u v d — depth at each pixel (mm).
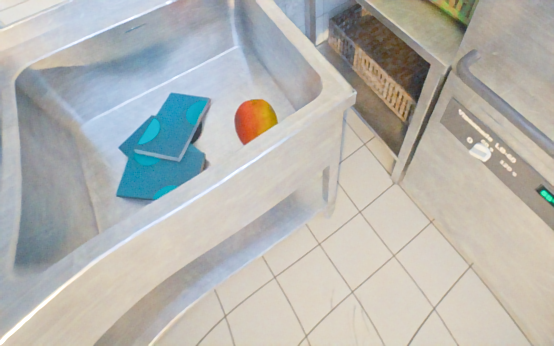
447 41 927
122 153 973
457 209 1118
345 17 1692
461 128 931
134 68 1042
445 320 1161
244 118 923
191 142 995
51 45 884
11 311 536
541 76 660
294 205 1257
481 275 1241
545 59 639
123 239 575
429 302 1190
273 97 1093
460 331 1148
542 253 863
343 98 766
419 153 1177
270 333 1142
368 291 1217
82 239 743
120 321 1034
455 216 1146
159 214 605
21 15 867
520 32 663
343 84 791
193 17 1068
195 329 1156
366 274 1256
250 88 1118
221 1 1097
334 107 755
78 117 1012
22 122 753
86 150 976
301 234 1362
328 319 1163
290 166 810
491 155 873
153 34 1018
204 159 941
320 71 818
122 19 948
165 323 1021
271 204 878
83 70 946
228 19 1153
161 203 621
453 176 1062
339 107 771
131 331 1020
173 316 1029
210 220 728
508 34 687
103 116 1054
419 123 1123
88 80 971
